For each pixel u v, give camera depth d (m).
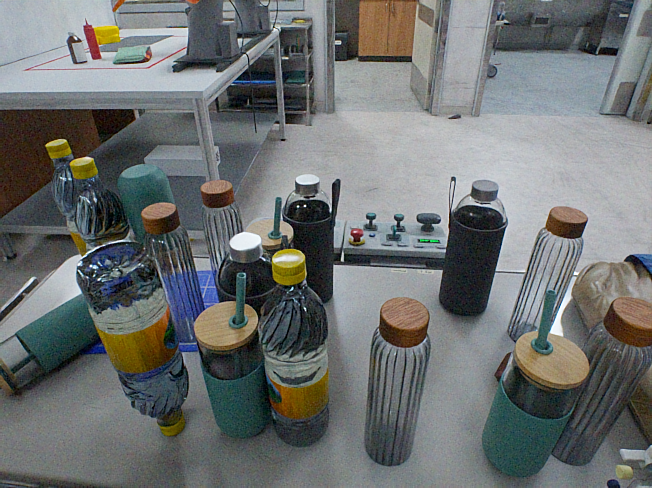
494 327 0.749
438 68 4.037
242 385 0.505
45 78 1.968
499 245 0.691
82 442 0.577
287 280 0.430
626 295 0.700
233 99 4.231
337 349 0.712
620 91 4.143
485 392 0.637
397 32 6.201
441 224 2.560
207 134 1.827
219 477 0.537
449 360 0.689
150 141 3.126
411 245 0.949
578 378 0.424
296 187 0.690
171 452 0.565
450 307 0.771
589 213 2.648
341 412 0.613
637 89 4.069
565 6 6.491
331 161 3.360
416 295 0.822
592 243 2.373
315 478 0.535
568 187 2.946
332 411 0.615
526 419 0.458
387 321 0.424
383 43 6.303
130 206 0.682
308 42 4.036
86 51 2.524
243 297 0.473
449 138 3.751
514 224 2.550
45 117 2.779
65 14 2.743
